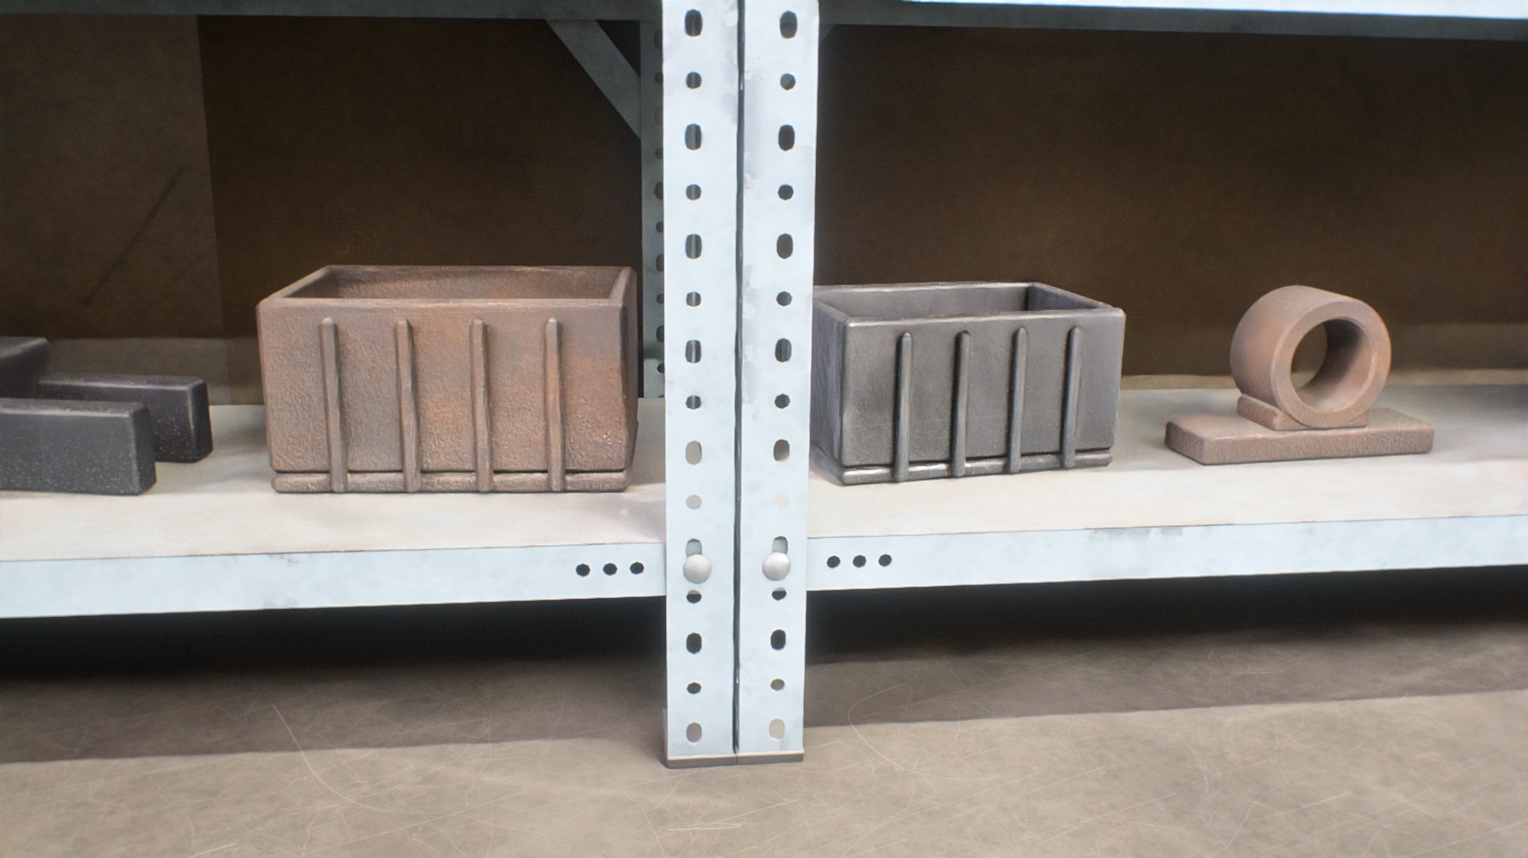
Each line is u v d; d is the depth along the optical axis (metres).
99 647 0.797
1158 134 0.956
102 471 0.691
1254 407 0.799
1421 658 0.807
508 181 0.907
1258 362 0.781
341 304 0.679
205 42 0.860
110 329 0.899
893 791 0.650
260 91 0.872
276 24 0.863
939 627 0.845
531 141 0.902
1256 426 0.794
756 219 0.605
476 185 0.905
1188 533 0.677
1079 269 0.974
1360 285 1.006
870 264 0.954
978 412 0.738
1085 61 0.936
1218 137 0.962
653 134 0.880
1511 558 0.705
